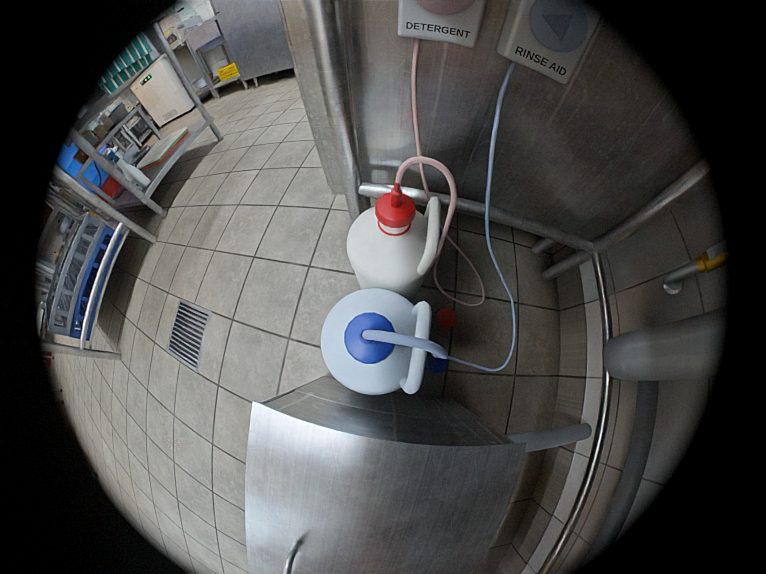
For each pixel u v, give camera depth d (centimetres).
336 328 24.6
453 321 44.5
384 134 26.6
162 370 39.6
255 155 70.3
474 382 41.5
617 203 21.4
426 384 41.7
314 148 69.0
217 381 40.4
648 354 5.4
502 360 42.9
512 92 15.2
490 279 50.0
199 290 49.1
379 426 19.8
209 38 53.8
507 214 31.8
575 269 41.8
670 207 10.6
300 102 89.1
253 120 85.2
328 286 49.5
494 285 49.4
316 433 15.7
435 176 33.1
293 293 48.9
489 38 10.0
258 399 39.7
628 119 8.9
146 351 41.0
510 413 38.2
